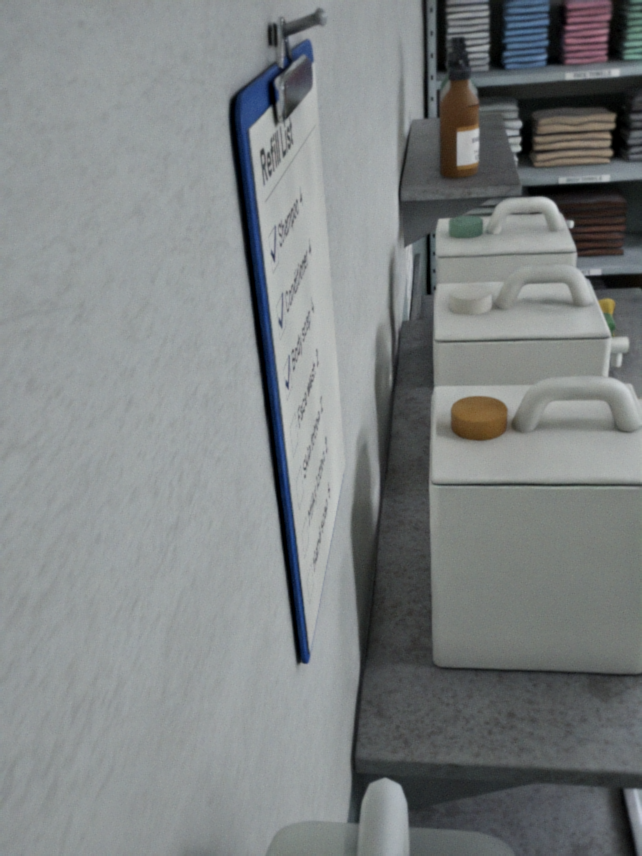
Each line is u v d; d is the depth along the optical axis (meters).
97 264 0.220
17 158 0.180
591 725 0.775
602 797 0.994
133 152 0.246
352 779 0.787
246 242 0.383
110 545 0.227
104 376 0.224
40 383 0.189
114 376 0.230
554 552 0.760
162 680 0.268
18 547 0.179
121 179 0.237
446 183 1.592
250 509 0.388
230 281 0.355
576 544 0.753
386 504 1.100
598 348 0.976
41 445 0.189
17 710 0.178
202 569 0.312
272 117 0.409
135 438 0.246
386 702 0.817
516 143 3.484
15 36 0.179
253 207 0.373
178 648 0.284
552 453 0.758
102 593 0.222
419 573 0.977
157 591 0.263
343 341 0.740
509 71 3.311
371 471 1.003
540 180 3.402
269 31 0.437
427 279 3.962
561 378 0.773
